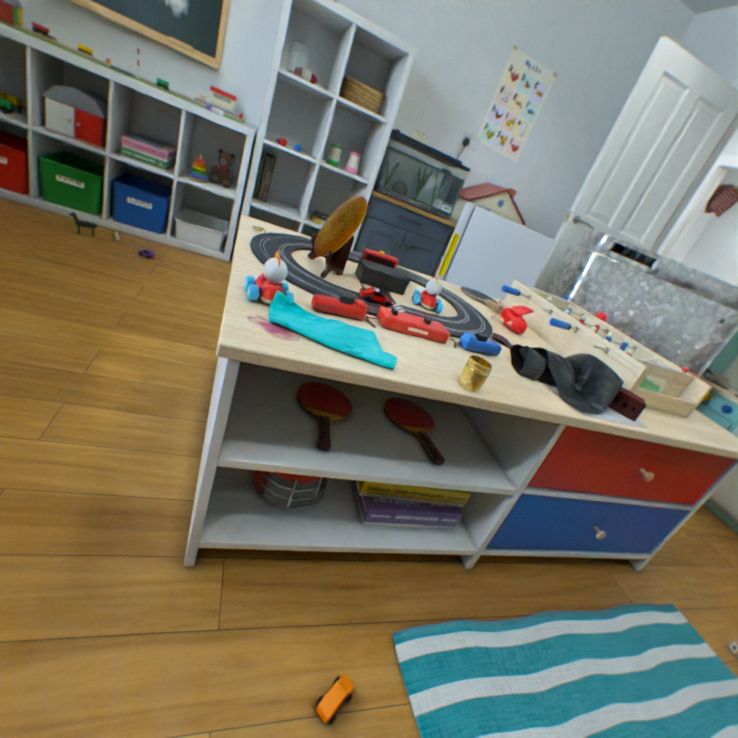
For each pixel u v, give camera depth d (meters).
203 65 2.377
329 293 0.952
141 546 0.853
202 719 0.656
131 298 1.723
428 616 0.959
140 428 1.128
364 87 2.344
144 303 1.728
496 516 1.051
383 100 2.558
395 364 0.757
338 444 0.898
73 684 0.636
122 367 1.321
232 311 0.699
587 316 1.601
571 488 1.062
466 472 0.986
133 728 0.619
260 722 0.679
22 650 0.649
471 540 1.117
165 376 1.363
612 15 2.768
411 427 1.045
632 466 1.080
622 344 1.367
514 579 1.158
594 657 1.024
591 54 2.856
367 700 0.763
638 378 1.074
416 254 2.878
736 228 6.563
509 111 2.909
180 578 0.827
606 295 1.918
